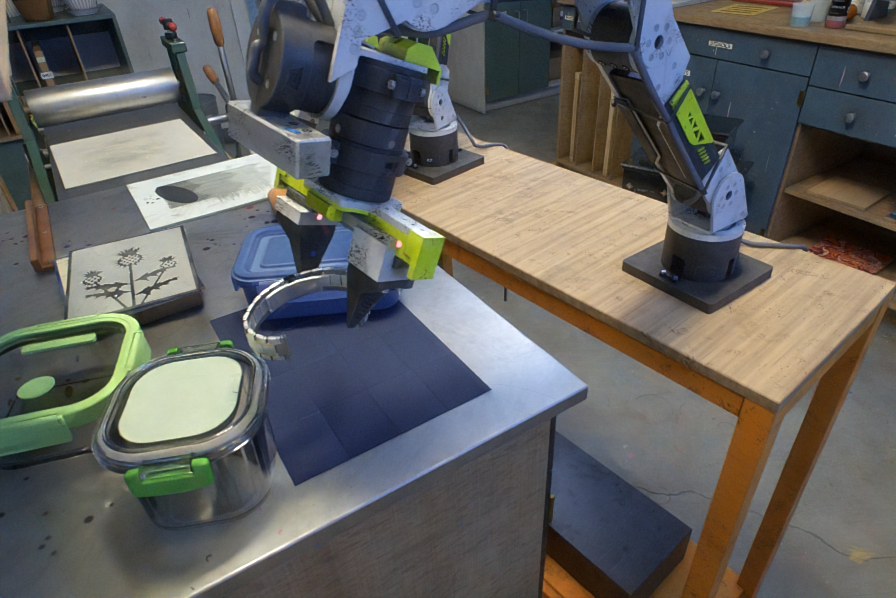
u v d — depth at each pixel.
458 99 4.491
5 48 0.345
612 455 1.663
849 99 1.909
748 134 2.241
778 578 1.351
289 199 0.497
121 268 0.771
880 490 1.532
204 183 1.069
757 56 2.113
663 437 1.709
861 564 1.370
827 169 2.340
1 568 0.461
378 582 0.578
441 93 1.081
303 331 0.698
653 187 2.191
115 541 0.477
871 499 1.511
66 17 2.892
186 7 3.508
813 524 1.460
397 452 0.541
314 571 0.516
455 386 0.609
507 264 0.870
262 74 0.377
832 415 0.891
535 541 0.721
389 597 0.601
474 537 0.638
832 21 1.935
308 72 0.366
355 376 0.628
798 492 0.992
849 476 1.572
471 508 0.608
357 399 0.599
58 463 0.547
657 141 0.655
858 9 2.102
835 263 0.828
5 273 0.843
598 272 0.835
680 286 0.771
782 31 1.993
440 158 1.136
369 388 0.612
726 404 0.668
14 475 0.538
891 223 1.962
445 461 0.531
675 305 0.762
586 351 2.040
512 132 3.918
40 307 0.766
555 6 4.569
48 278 0.826
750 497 0.720
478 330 0.686
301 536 0.474
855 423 1.722
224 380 0.482
